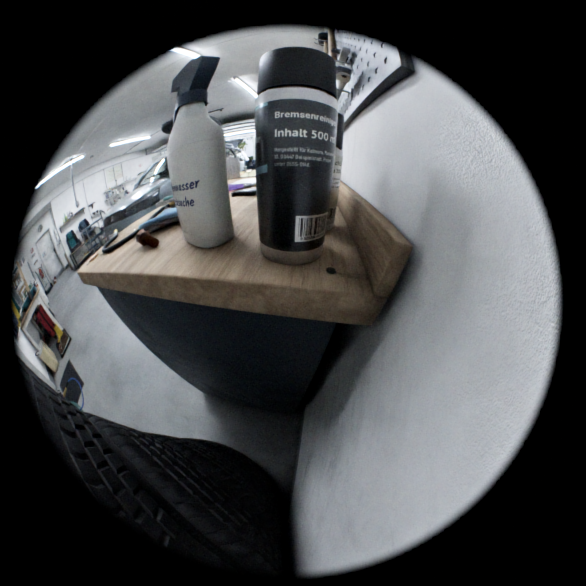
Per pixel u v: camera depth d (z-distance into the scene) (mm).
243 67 560
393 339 126
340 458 159
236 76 771
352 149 255
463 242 52
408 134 70
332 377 321
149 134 1916
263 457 605
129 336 1019
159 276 146
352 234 200
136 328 330
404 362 102
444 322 68
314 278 140
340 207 286
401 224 119
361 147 199
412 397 81
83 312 1125
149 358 922
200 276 141
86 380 623
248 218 243
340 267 153
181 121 76
